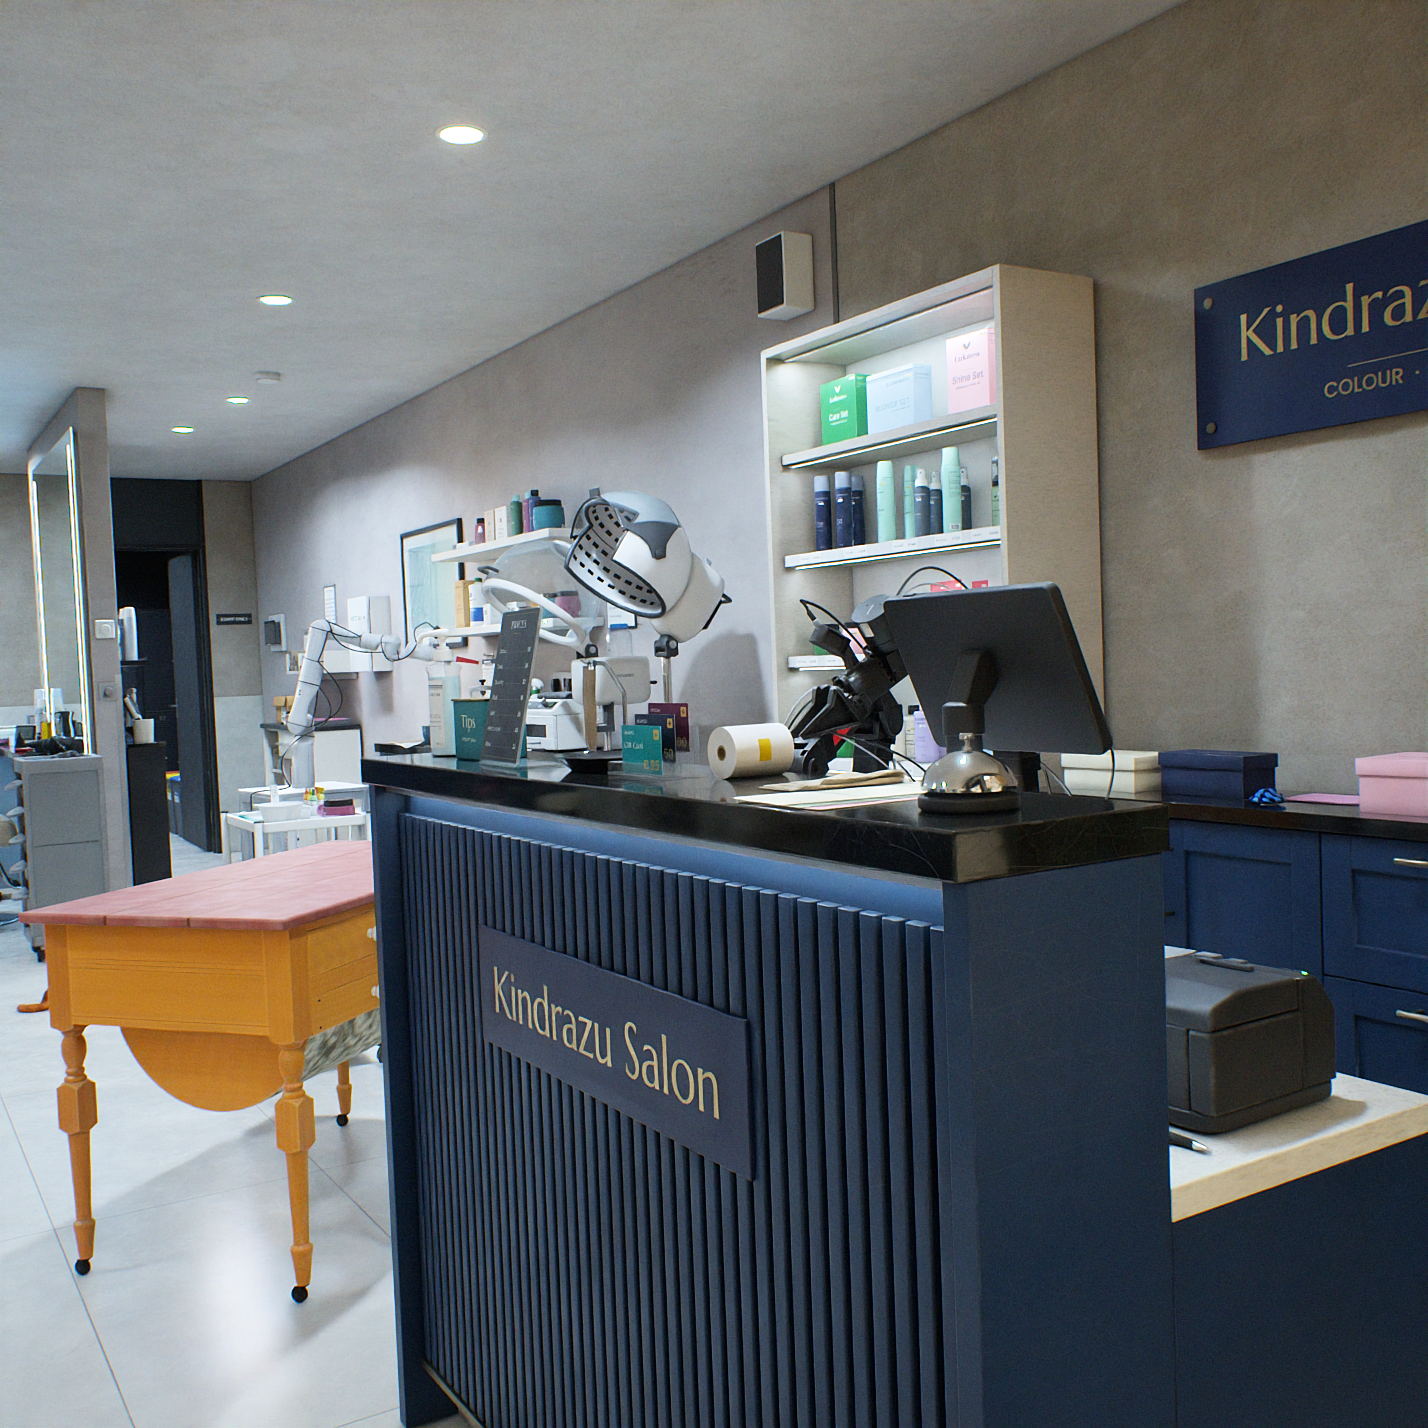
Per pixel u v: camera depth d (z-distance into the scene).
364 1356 2.520
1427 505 2.638
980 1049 1.063
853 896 1.254
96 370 6.207
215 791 9.804
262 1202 3.277
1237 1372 1.226
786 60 3.256
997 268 3.129
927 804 1.166
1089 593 3.289
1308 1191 1.274
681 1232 1.527
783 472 3.953
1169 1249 1.178
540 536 5.412
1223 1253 1.214
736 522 4.646
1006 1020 1.077
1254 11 2.892
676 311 4.893
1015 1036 1.082
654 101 3.465
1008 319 3.142
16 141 3.562
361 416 7.568
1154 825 1.159
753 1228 1.411
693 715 4.949
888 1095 1.205
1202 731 3.103
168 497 9.644
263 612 9.812
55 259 4.564
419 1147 2.240
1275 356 2.854
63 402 6.884
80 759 6.238
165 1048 2.880
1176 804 2.761
